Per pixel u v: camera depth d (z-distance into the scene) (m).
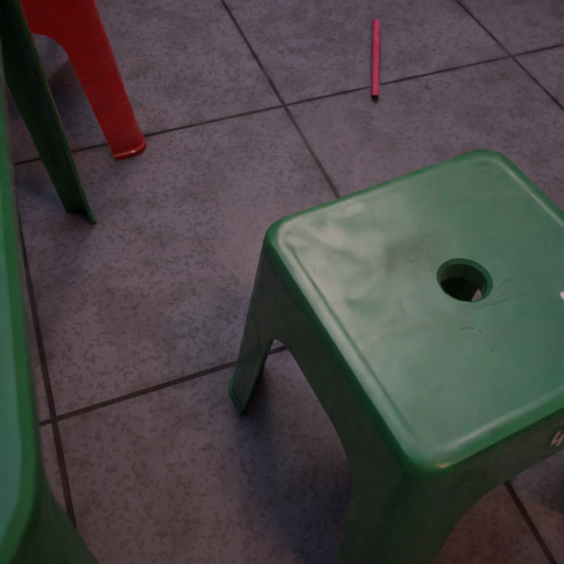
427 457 0.389
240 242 0.829
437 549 0.484
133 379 0.708
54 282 0.783
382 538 0.454
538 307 0.460
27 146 0.927
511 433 0.401
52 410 0.683
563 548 0.613
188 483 0.640
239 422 0.681
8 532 0.173
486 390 0.419
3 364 0.203
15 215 0.251
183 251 0.817
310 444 0.668
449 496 0.415
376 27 1.115
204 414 0.685
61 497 0.628
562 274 0.478
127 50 1.074
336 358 0.436
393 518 0.431
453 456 0.390
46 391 0.696
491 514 0.630
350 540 0.505
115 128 0.882
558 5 1.197
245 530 0.615
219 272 0.799
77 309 0.760
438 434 0.399
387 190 0.524
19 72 0.680
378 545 0.462
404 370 0.426
